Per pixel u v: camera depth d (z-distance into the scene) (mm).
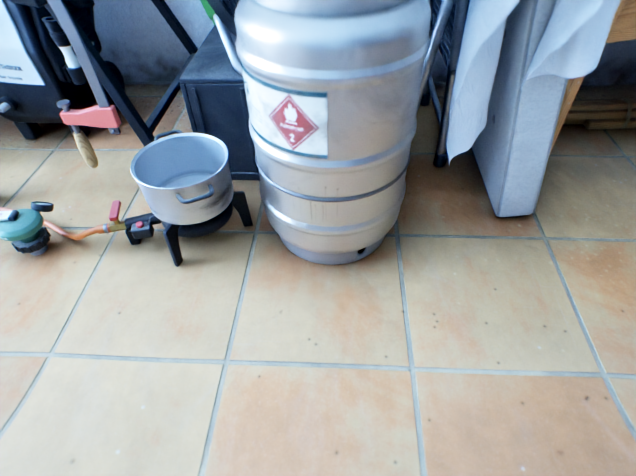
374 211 749
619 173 1060
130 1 1272
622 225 928
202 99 913
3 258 888
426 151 1139
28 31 998
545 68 681
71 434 631
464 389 673
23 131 1196
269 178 735
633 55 1332
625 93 1348
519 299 794
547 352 716
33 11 998
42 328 764
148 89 1424
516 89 728
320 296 805
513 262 858
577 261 857
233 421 644
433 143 1165
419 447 615
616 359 704
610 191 1011
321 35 515
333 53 524
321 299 800
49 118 1141
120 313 785
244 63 602
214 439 625
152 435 630
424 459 603
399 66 562
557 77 697
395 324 759
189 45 1220
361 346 729
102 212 986
